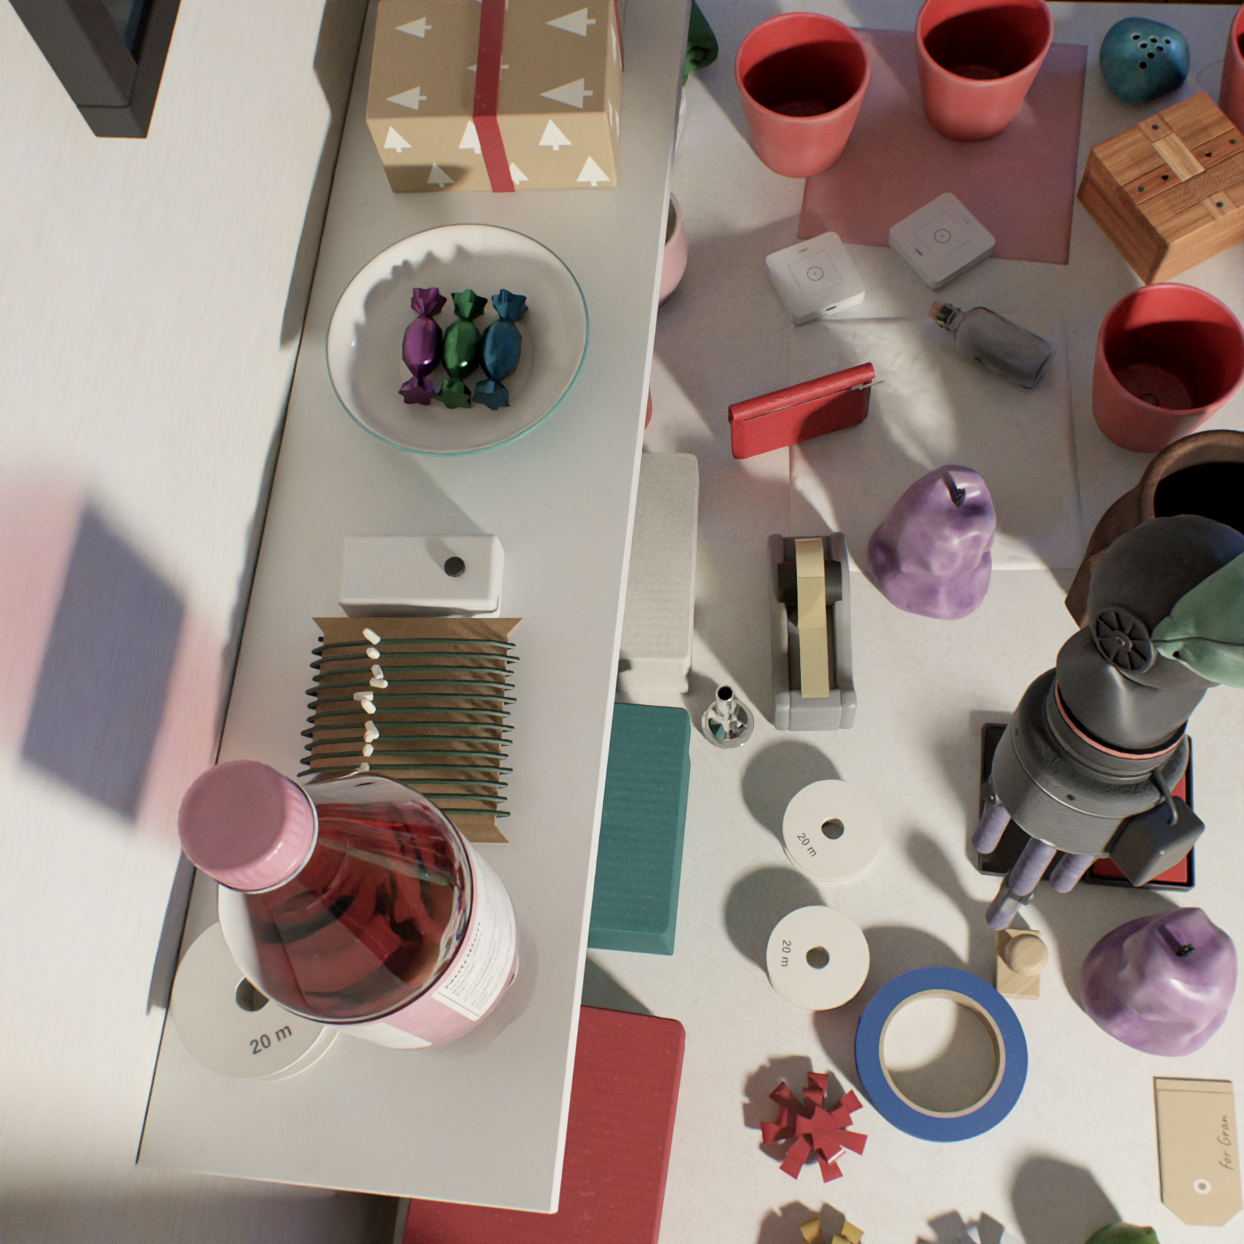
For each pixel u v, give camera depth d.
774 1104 1.046
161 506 0.639
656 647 1.072
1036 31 1.241
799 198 1.295
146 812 0.645
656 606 1.083
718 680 1.154
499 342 0.748
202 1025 0.650
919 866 1.093
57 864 0.570
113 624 0.602
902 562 1.113
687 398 1.239
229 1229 0.779
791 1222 1.020
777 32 1.254
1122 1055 1.037
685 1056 1.062
